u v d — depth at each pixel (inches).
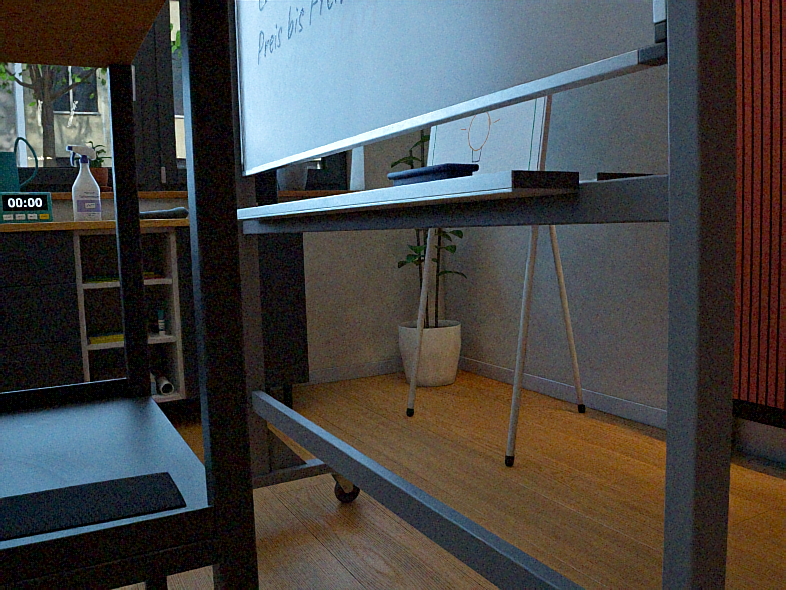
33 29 23.57
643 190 22.35
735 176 20.76
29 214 93.76
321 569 56.97
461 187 26.04
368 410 107.62
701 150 19.86
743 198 74.42
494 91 29.12
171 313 100.29
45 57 27.34
